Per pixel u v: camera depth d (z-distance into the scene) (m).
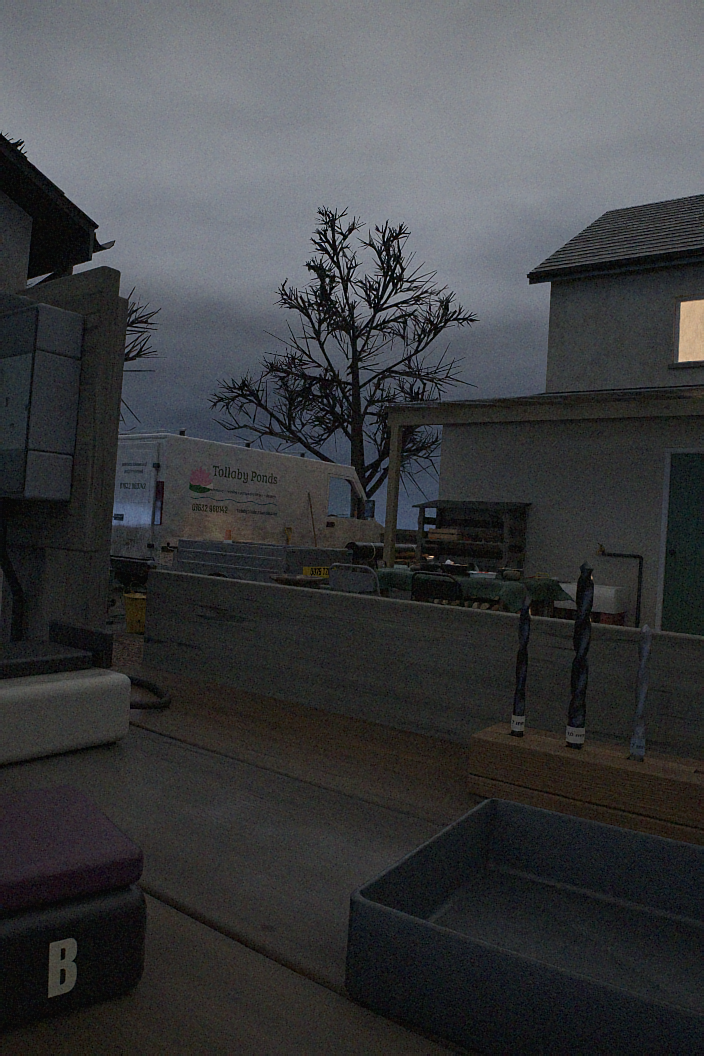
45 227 3.299
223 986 0.241
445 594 4.758
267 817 0.392
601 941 0.278
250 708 0.628
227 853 0.344
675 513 7.248
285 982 0.246
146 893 0.306
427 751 0.534
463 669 0.569
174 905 0.296
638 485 7.468
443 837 0.297
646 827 0.390
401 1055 0.212
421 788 0.454
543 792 0.423
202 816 0.387
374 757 0.512
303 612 0.664
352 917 0.239
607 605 7.120
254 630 0.698
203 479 9.748
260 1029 0.220
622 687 0.498
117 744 0.501
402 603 0.604
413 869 0.276
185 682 0.713
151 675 0.734
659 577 7.294
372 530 12.888
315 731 0.570
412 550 9.291
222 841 0.357
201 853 0.342
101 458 0.674
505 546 7.822
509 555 7.820
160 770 0.455
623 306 11.012
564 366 11.519
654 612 7.314
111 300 0.674
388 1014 0.234
